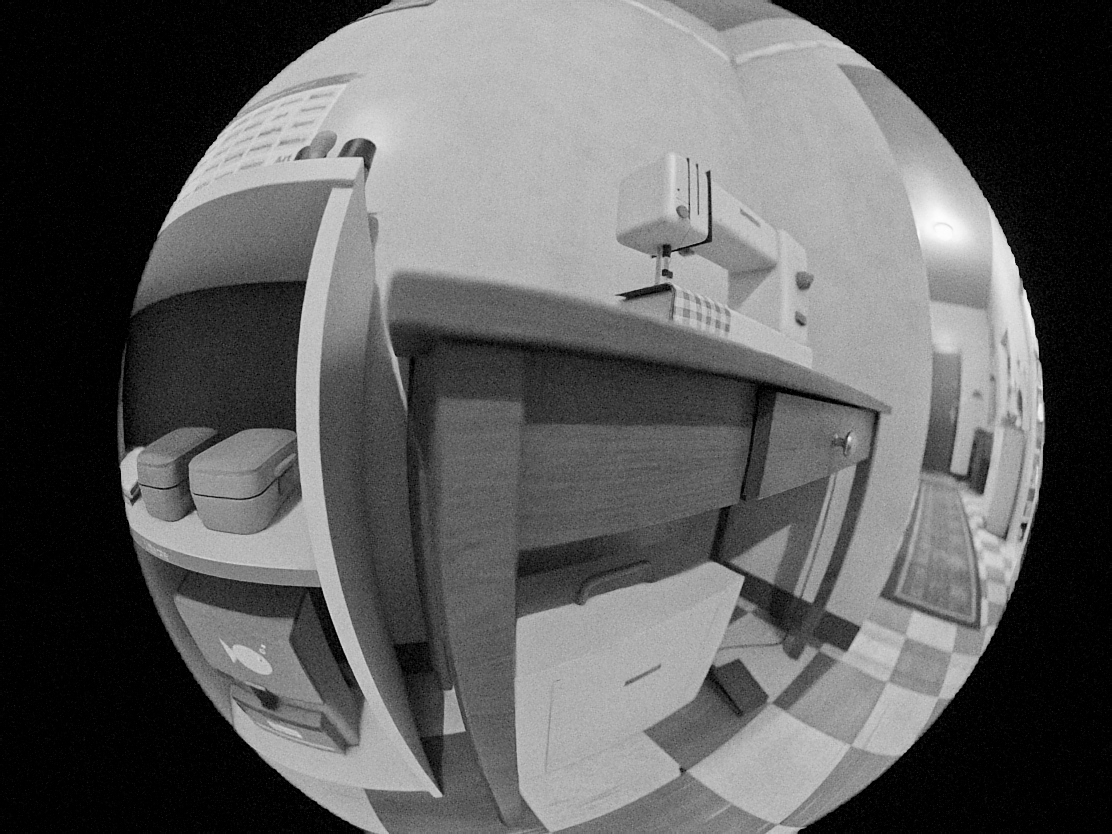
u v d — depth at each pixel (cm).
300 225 20.3
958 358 290.4
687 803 29.3
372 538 53.7
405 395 53.8
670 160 34.5
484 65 43.5
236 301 32.0
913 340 57.6
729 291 59.9
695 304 34.7
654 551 65.4
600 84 58.3
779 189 87.7
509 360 14.8
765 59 66.2
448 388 13.7
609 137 63.3
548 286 63.7
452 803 26.3
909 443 60.1
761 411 26.9
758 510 103.3
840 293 76.4
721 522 97.9
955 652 32.0
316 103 27.4
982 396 245.8
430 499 17.0
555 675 33.7
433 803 24.7
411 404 47.5
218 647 16.3
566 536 19.2
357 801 15.5
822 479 83.9
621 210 43.2
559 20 45.2
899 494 61.7
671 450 22.4
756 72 74.7
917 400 57.9
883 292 63.8
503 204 55.7
